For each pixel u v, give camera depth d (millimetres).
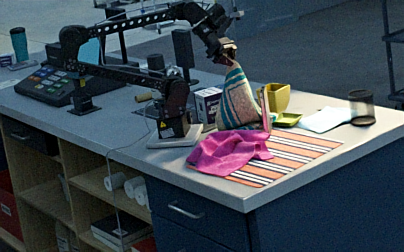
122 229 3062
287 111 2776
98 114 3075
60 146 3148
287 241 2258
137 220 3122
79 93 3123
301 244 2292
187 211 2436
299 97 2910
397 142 2517
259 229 2194
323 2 8880
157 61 2961
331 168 2314
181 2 2605
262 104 2535
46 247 3801
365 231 2451
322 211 2335
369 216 2458
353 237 2421
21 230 3738
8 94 3576
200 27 2620
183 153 2525
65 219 3327
